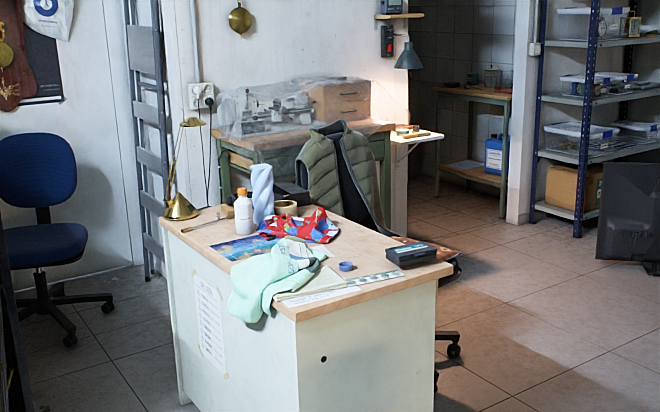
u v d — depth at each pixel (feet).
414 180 18.912
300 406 5.831
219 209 8.305
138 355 9.992
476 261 13.112
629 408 8.402
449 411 8.445
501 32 16.135
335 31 11.394
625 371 9.214
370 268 6.385
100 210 12.721
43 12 11.223
